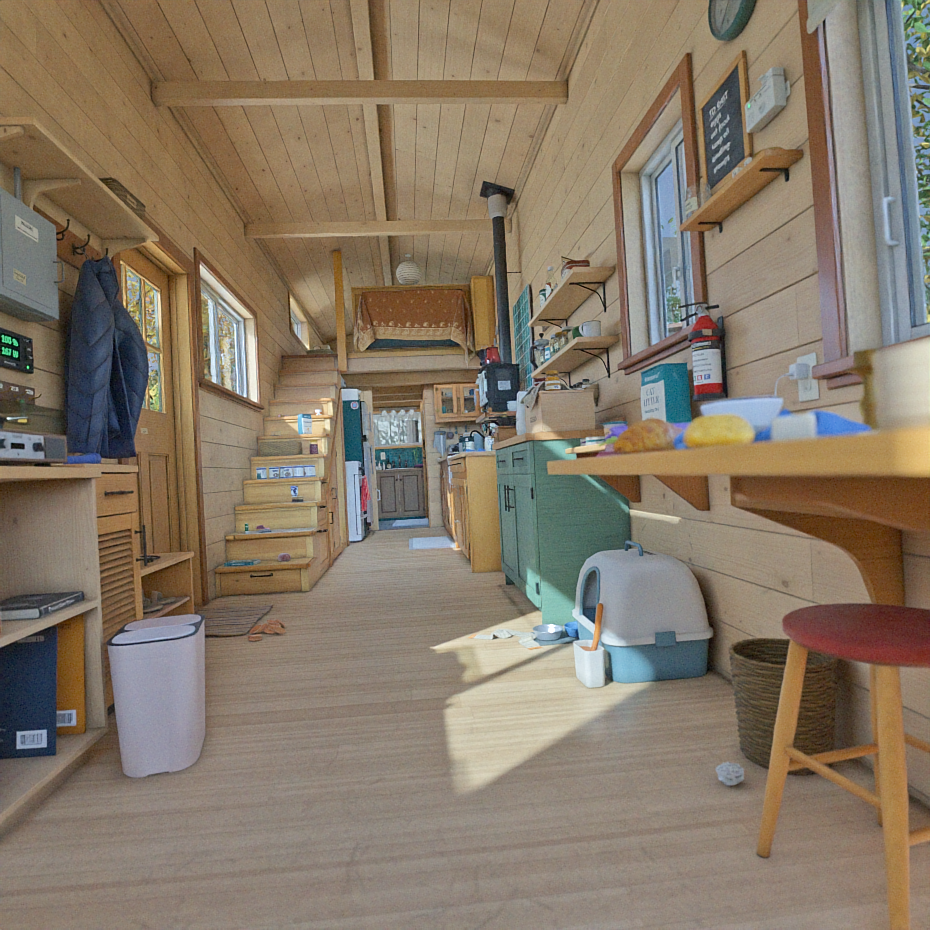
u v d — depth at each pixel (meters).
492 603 3.331
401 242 6.645
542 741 1.616
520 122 4.000
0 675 1.478
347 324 9.477
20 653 1.489
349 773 1.493
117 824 1.305
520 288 5.098
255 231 5.134
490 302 6.521
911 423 0.355
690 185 2.036
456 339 6.425
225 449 4.302
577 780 1.403
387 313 6.504
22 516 1.621
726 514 1.955
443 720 1.789
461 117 4.107
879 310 1.377
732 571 1.935
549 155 3.922
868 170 1.380
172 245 3.405
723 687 1.923
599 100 2.926
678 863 1.088
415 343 6.532
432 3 3.165
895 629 0.962
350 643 2.674
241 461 4.703
